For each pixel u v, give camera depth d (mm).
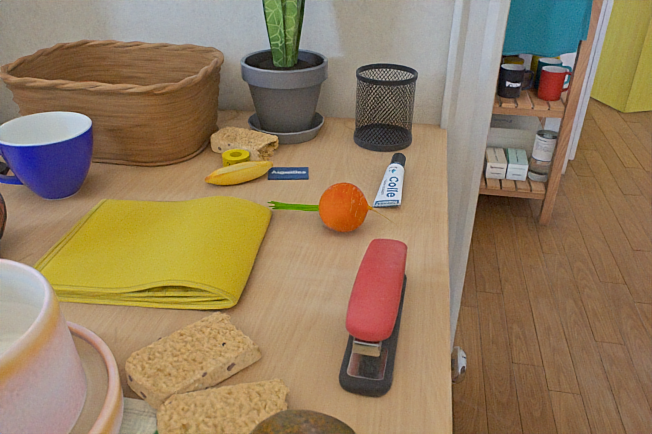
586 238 1966
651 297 1687
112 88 653
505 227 2024
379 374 406
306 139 789
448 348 443
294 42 744
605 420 1297
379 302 398
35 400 311
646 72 2958
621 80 3038
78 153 612
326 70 763
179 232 546
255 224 570
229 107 903
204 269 485
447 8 774
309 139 795
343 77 847
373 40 812
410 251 559
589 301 1668
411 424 380
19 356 297
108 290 481
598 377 1410
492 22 761
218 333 427
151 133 691
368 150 770
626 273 1790
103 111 681
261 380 412
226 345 415
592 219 2078
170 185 675
